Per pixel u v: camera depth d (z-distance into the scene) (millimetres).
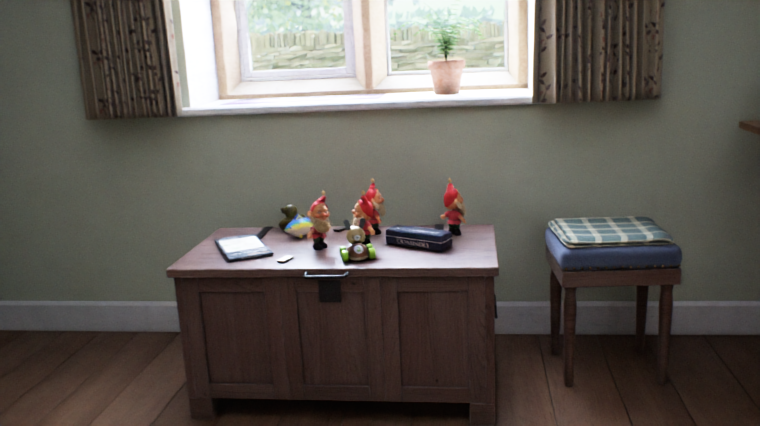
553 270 2234
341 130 2514
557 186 2466
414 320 1957
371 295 1946
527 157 2455
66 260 2771
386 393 2011
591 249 2078
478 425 2000
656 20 2191
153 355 2567
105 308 2783
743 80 2308
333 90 2786
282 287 1974
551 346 2417
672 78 2335
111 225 2712
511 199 2497
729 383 2162
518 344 2512
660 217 2447
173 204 2660
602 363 2337
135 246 2720
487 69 2779
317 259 2005
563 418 2017
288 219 2303
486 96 2410
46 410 2201
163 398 2245
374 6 2714
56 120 2639
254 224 2638
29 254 2786
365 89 2769
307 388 2038
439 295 1931
